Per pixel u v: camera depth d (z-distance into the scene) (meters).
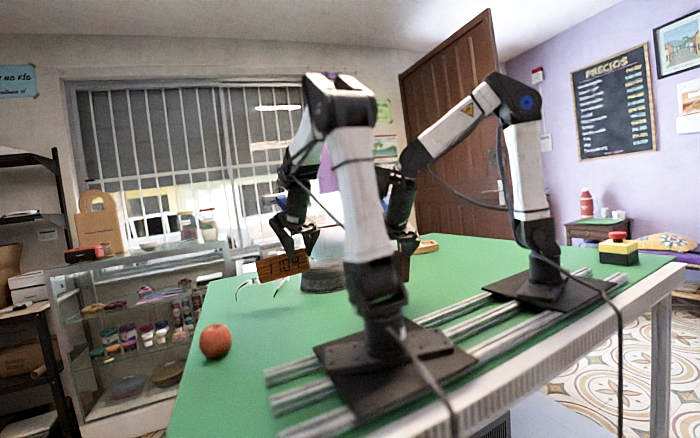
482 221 1.941
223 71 2.018
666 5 1.853
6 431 1.320
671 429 1.046
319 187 2.280
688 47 1.785
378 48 2.506
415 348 0.427
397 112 2.583
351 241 0.441
